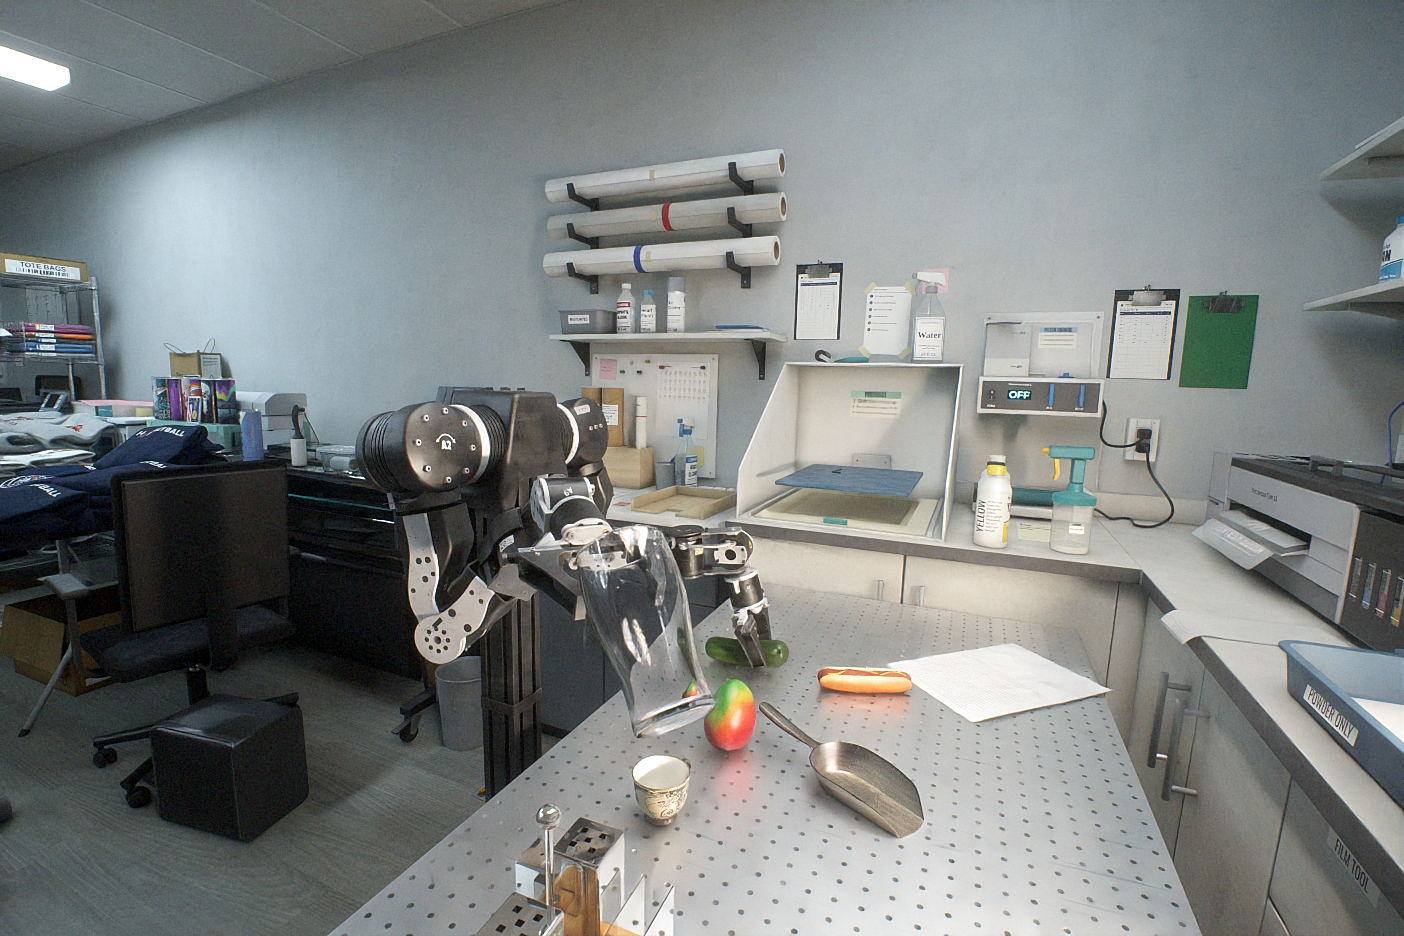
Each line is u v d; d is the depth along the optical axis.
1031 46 1.776
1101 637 1.337
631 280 2.392
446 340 2.806
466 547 0.756
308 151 3.037
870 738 0.869
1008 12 1.789
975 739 0.870
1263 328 1.637
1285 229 1.593
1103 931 0.556
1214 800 0.864
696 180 2.124
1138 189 1.714
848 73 1.989
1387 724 0.663
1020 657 1.141
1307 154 1.556
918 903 0.587
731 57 2.136
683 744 0.846
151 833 1.667
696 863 0.633
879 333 2.043
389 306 2.927
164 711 2.282
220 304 3.466
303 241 3.123
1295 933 0.627
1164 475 1.768
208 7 2.402
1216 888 0.826
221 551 1.803
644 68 2.270
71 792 1.812
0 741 2.042
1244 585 1.174
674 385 2.355
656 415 2.401
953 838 0.675
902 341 2.017
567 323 2.323
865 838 0.674
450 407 0.738
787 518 1.632
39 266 3.504
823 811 0.716
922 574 1.476
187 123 3.416
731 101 2.154
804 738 0.806
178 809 1.675
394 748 2.113
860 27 1.957
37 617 2.381
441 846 0.646
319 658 2.767
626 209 2.239
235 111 3.234
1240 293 1.648
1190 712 0.922
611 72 2.326
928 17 1.876
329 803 1.824
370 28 2.563
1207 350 1.689
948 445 1.951
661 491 2.077
